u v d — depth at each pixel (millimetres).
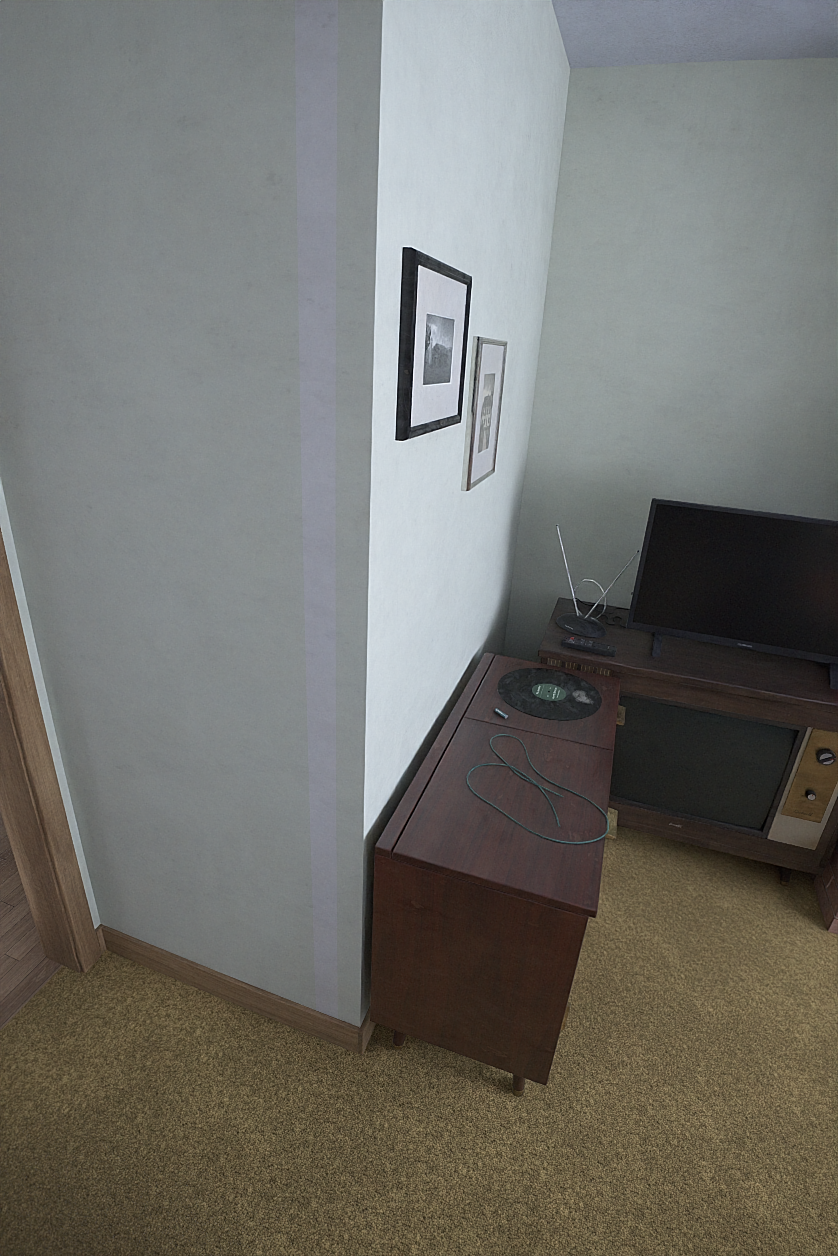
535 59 1439
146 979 1676
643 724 1990
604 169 1922
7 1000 1592
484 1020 1316
